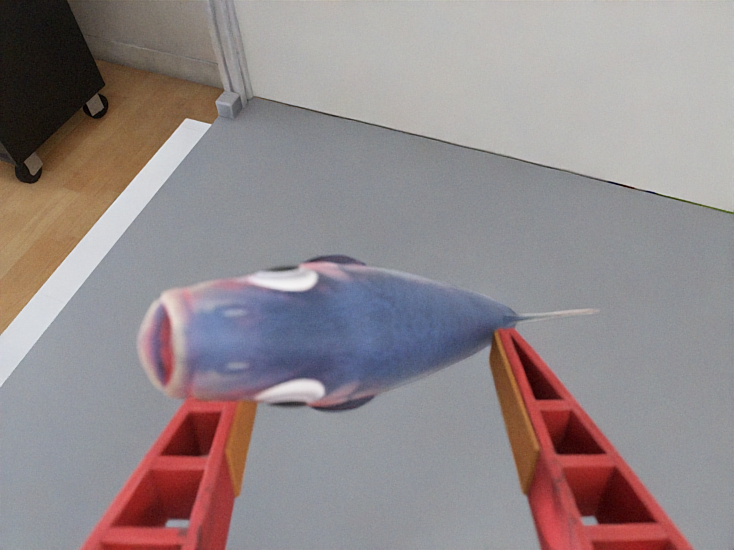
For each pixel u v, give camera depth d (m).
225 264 0.427
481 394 0.362
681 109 0.402
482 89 0.451
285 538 0.312
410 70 0.461
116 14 1.625
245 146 0.507
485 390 0.364
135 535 0.088
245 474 0.333
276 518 0.318
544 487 0.103
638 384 0.365
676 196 0.463
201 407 0.114
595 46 0.389
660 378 0.368
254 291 0.083
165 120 1.610
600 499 0.107
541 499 0.104
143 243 0.440
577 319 0.395
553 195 0.468
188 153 0.503
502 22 0.400
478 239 0.440
